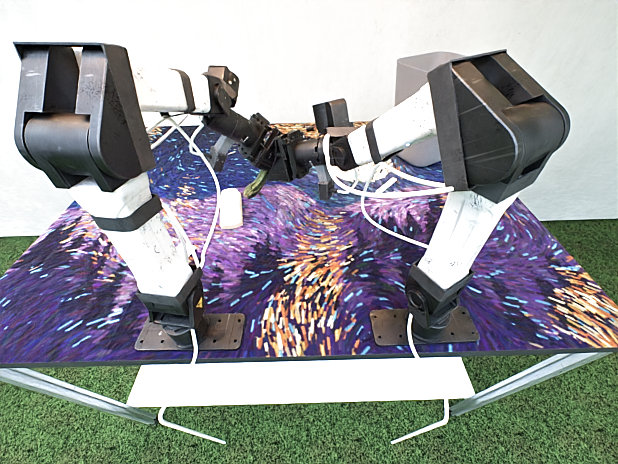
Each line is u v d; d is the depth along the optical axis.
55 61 0.243
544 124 0.228
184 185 0.848
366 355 0.479
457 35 1.107
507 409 1.154
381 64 1.179
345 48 1.131
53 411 1.174
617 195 1.796
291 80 1.218
